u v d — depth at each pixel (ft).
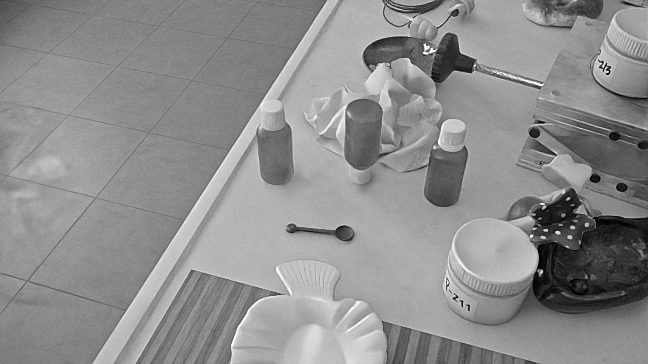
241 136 2.018
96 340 4.761
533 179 1.869
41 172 6.189
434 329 1.483
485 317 1.460
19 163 6.292
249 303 1.536
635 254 1.597
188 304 1.535
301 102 2.168
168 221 5.683
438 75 2.081
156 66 7.614
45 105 7.027
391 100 1.898
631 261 1.586
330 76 2.288
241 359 1.357
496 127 2.057
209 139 6.559
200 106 6.996
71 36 8.163
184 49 7.905
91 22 8.437
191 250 1.670
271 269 1.620
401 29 2.540
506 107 2.139
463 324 1.493
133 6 8.771
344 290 1.569
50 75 7.480
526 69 2.315
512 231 1.475
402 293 1.561
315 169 1.909
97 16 8.561
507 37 2.488
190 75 7.463
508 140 2.007
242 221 1.748
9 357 4.656
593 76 1.794
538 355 1.430
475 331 1.478
